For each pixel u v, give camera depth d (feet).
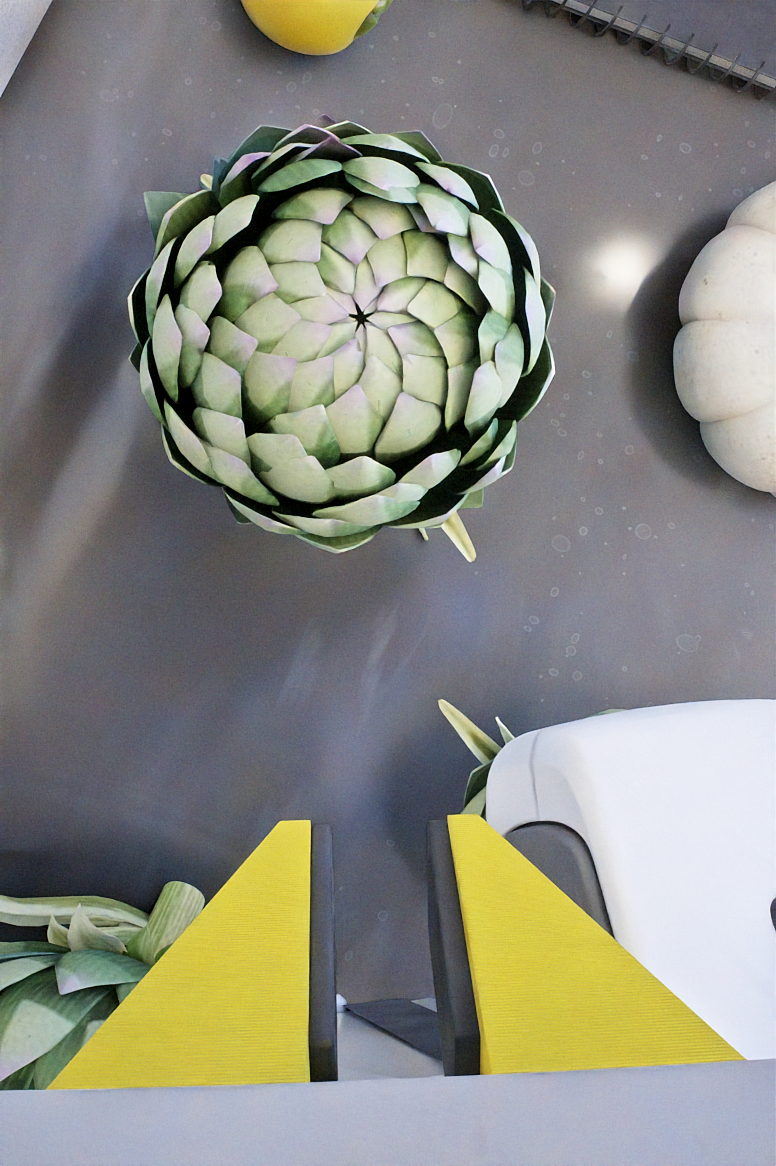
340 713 1.495
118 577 1.459
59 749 1.464
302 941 0.382
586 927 0.386
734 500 1.529
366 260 1.058
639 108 1.486
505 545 1.503
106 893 1.480
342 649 1.491
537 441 1.499
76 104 1.419
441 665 1.504
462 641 1.505
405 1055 0.729
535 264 1.127
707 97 1.494
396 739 1.504
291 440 1.048
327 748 1.497
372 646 1.494
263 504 1.240
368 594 1.490
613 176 1.488
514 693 1.516
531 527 1.505
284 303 1.048
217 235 1.074
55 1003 1.202
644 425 1.511
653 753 0.556
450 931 0.395
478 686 1.511
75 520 1.449
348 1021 0.888
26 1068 1.176
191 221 1.202
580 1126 0.222
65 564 1.451
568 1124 0.223
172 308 1.201
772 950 0.533
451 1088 0.231
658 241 1.499
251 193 1.204
